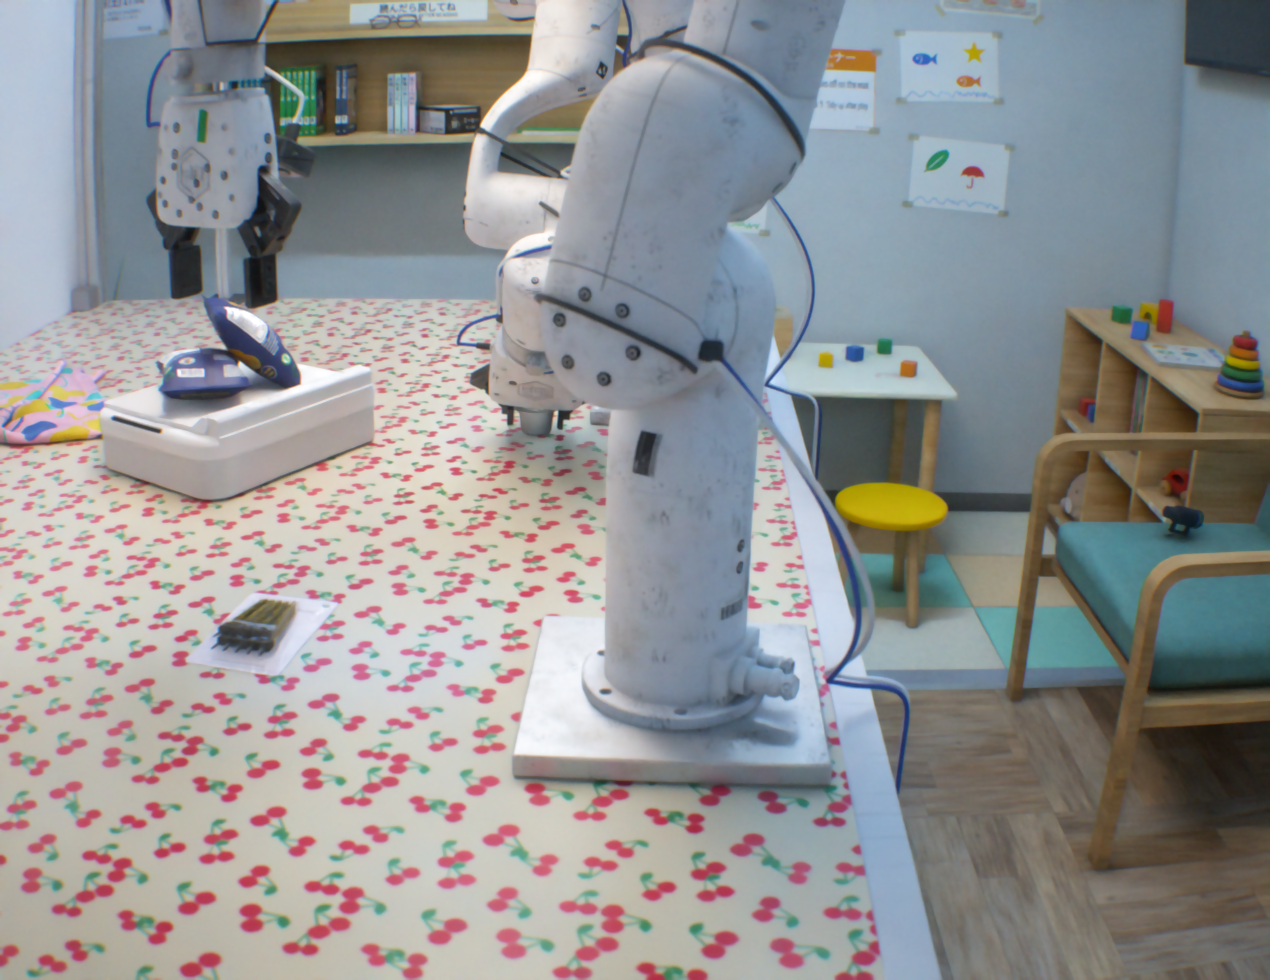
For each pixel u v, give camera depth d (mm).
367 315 1992
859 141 3145
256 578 1060
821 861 718
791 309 3291
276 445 1272
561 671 894
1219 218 2916
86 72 1938
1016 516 3442
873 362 3125
